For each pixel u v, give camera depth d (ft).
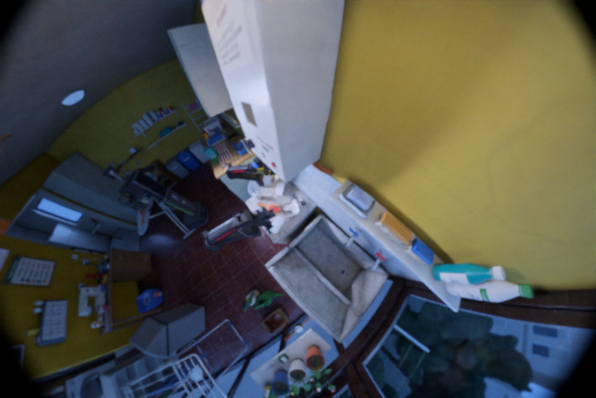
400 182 0.844
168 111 4.178
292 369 0.734
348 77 0.639
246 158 3.892
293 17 0.243
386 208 1.149
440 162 0.479
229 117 3.951
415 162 0.643
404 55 0.298
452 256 0.570
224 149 4.315
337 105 0.890
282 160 1.017
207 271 3.790
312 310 1.561
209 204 5.908
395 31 0.232
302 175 2.416
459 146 0.332
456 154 0.366
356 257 2.593
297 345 1.188
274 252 4.550
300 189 3.064
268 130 0.813
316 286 2.083
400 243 0.887
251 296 2.993
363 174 1.173
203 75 1.647
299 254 2.655
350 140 1.043
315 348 1.075
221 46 0.449
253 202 2.880
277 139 0.797
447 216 0.554
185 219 4.479
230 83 0.763
